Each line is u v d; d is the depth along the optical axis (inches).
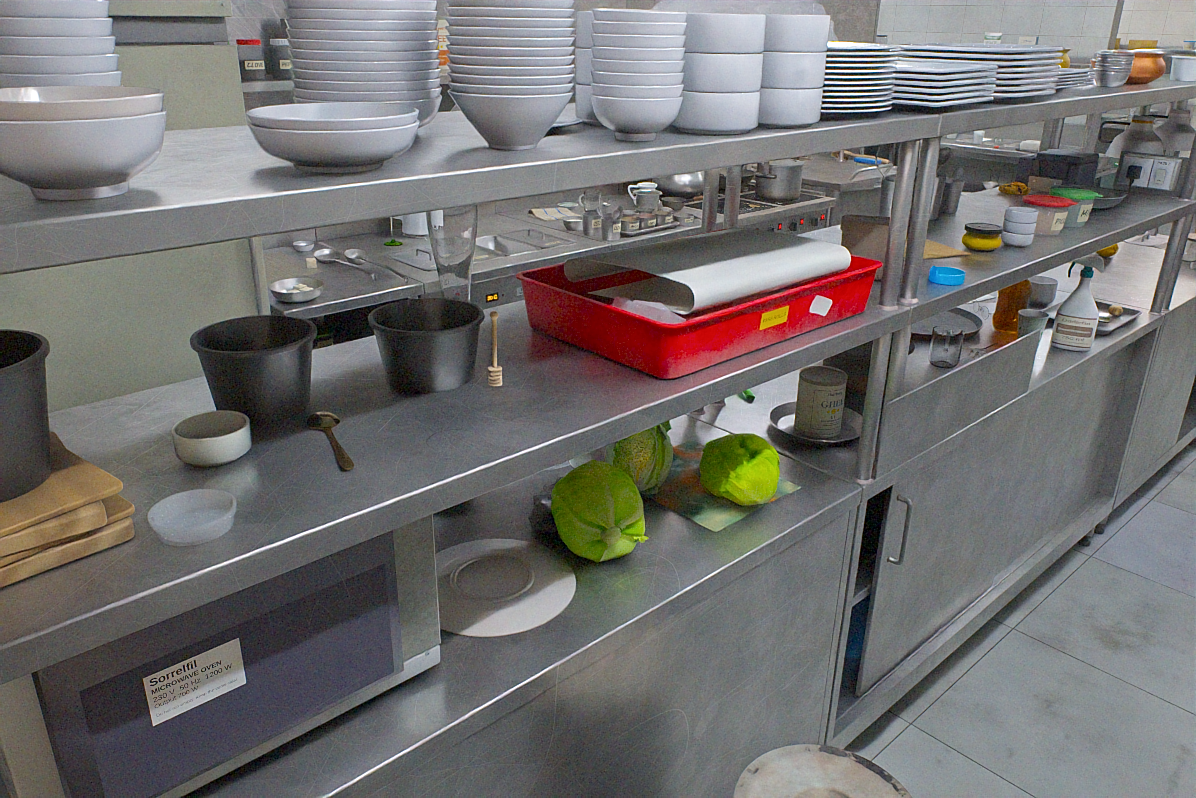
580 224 151.52
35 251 27.35
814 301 59.69
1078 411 108.99
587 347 56.66
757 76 48.40
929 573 89.45
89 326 96.50
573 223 151.11
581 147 43.70
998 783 86.73
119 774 37.34
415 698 48.31
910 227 66.17
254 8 126.99
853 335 62.06
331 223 33.61
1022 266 78.39
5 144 27.88
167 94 95.12
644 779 61.39
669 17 42.91
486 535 63.43
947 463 84.48
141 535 36.42
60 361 95.57
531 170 39.21
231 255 104.62
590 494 58.14
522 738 51.07
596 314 54.81
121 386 100.52
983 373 80.50
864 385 86.92
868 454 70.39
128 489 39.84
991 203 104.73
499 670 50.47
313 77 42.33
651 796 62.67
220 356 44.00
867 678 86.36
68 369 96.33
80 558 34.84
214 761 40.30
